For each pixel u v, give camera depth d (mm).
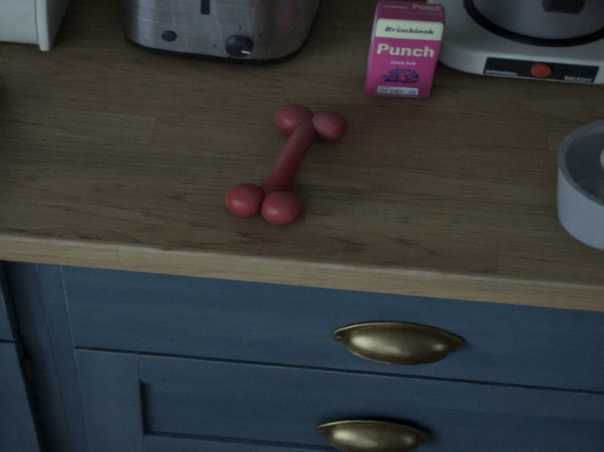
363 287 1034
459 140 1123
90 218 1033
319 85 1165
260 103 1143
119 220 1033
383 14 1083
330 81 1170
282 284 1081
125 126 1112
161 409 1309
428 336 1120
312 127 1087
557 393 1203
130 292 1110
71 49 1181
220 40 1145
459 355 1157
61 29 1201
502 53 1153
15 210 1034
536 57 1153
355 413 1284
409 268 1014
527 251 1034
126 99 1136
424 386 1211
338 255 1019
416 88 1145
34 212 1034
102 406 1297
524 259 1027
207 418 1318
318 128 1087
